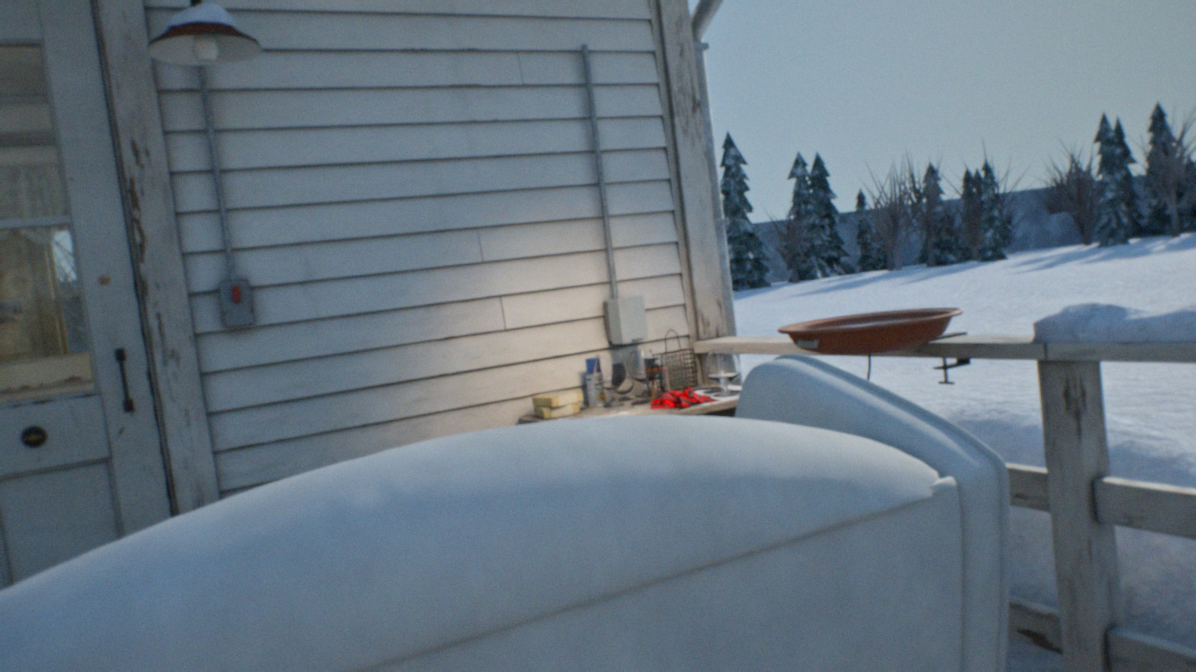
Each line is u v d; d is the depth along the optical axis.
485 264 2.737
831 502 0.516
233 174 2.412
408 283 2.624
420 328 2.639
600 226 2.908
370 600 0.391
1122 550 2.058
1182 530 1.706
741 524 0.483
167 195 2.311
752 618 0.497
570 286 2.856
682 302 3.044
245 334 2.426
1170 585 1.948
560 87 2.848
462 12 2.689
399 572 0.398
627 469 0.463
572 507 0.438
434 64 2.657
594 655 0.451
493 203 2.742
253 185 2.430
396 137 2.606
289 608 0.378
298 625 0.378
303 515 0.402
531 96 2.797
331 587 0.386
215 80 2.384
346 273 2.538
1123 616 2.006
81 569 0.384
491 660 0.425
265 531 0.394
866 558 0.534
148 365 2.345
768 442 0.523
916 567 0.556
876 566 0.539
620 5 2.935
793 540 0.501
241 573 0.379
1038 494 1.979
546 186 2.817
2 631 0.358
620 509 0.450
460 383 2.699
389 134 2.598
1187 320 1.613
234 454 2.415
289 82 2.468
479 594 0.411
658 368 2.748
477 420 2.720
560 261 2.847
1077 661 1.922
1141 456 2.182
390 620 0.394
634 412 2.568
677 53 3.005
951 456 0.591
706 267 3.061
